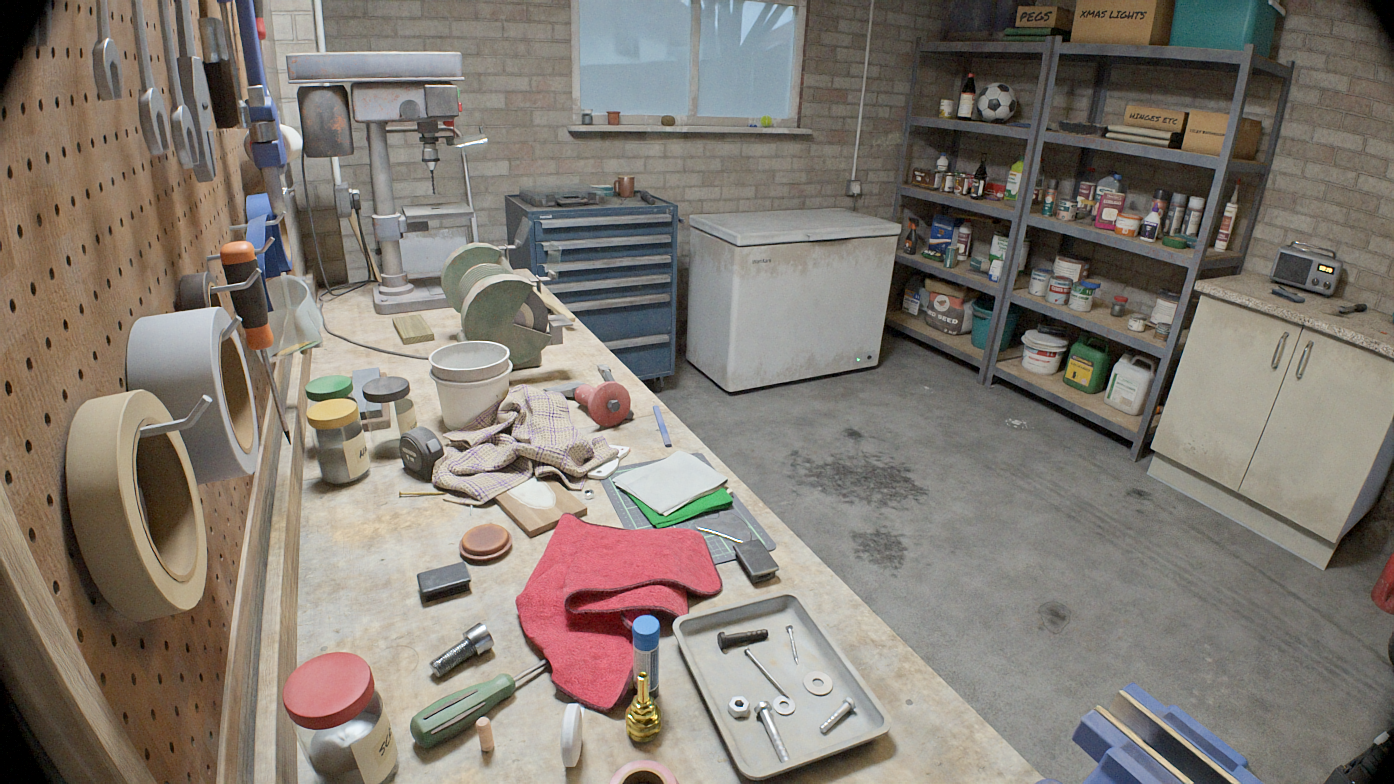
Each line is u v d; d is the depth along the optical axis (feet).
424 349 4.817
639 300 9.974
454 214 5.459
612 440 3.708
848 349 11.930
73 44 0.922
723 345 10.915
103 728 0.722
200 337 1.177
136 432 0.908
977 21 11.081
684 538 2.784
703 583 2.623
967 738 2.038
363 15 8.263
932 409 11.082
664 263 10.047
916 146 13.408
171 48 1.256
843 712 2.082
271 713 1.724
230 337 1.347
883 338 14.213
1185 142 8.459
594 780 1.869
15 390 0.697
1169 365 9.026
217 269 1.979
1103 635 6.400
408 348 4.823
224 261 1.848
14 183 0.722
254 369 2.363
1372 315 7.224
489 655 2.278
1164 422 8.830
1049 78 9.825
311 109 4.750
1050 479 9.158
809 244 10.606
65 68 0.894
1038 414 11.080
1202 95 9.089
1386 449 6.725
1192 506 8.601
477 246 4.741
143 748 0.850
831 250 10.860
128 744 0.782
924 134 13.381
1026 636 6.394
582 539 2.707
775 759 1.947
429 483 3.236
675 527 2.989
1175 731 1.583
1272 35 7.708
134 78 1.287
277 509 2.591
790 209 12.608
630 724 1.972
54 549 0.735
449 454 3.365
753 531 2.987
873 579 7.125
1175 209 9.430
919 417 10.784
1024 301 11.024
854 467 9.253
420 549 2.777
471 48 9.058
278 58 5.300
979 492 8.791
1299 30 7.641
